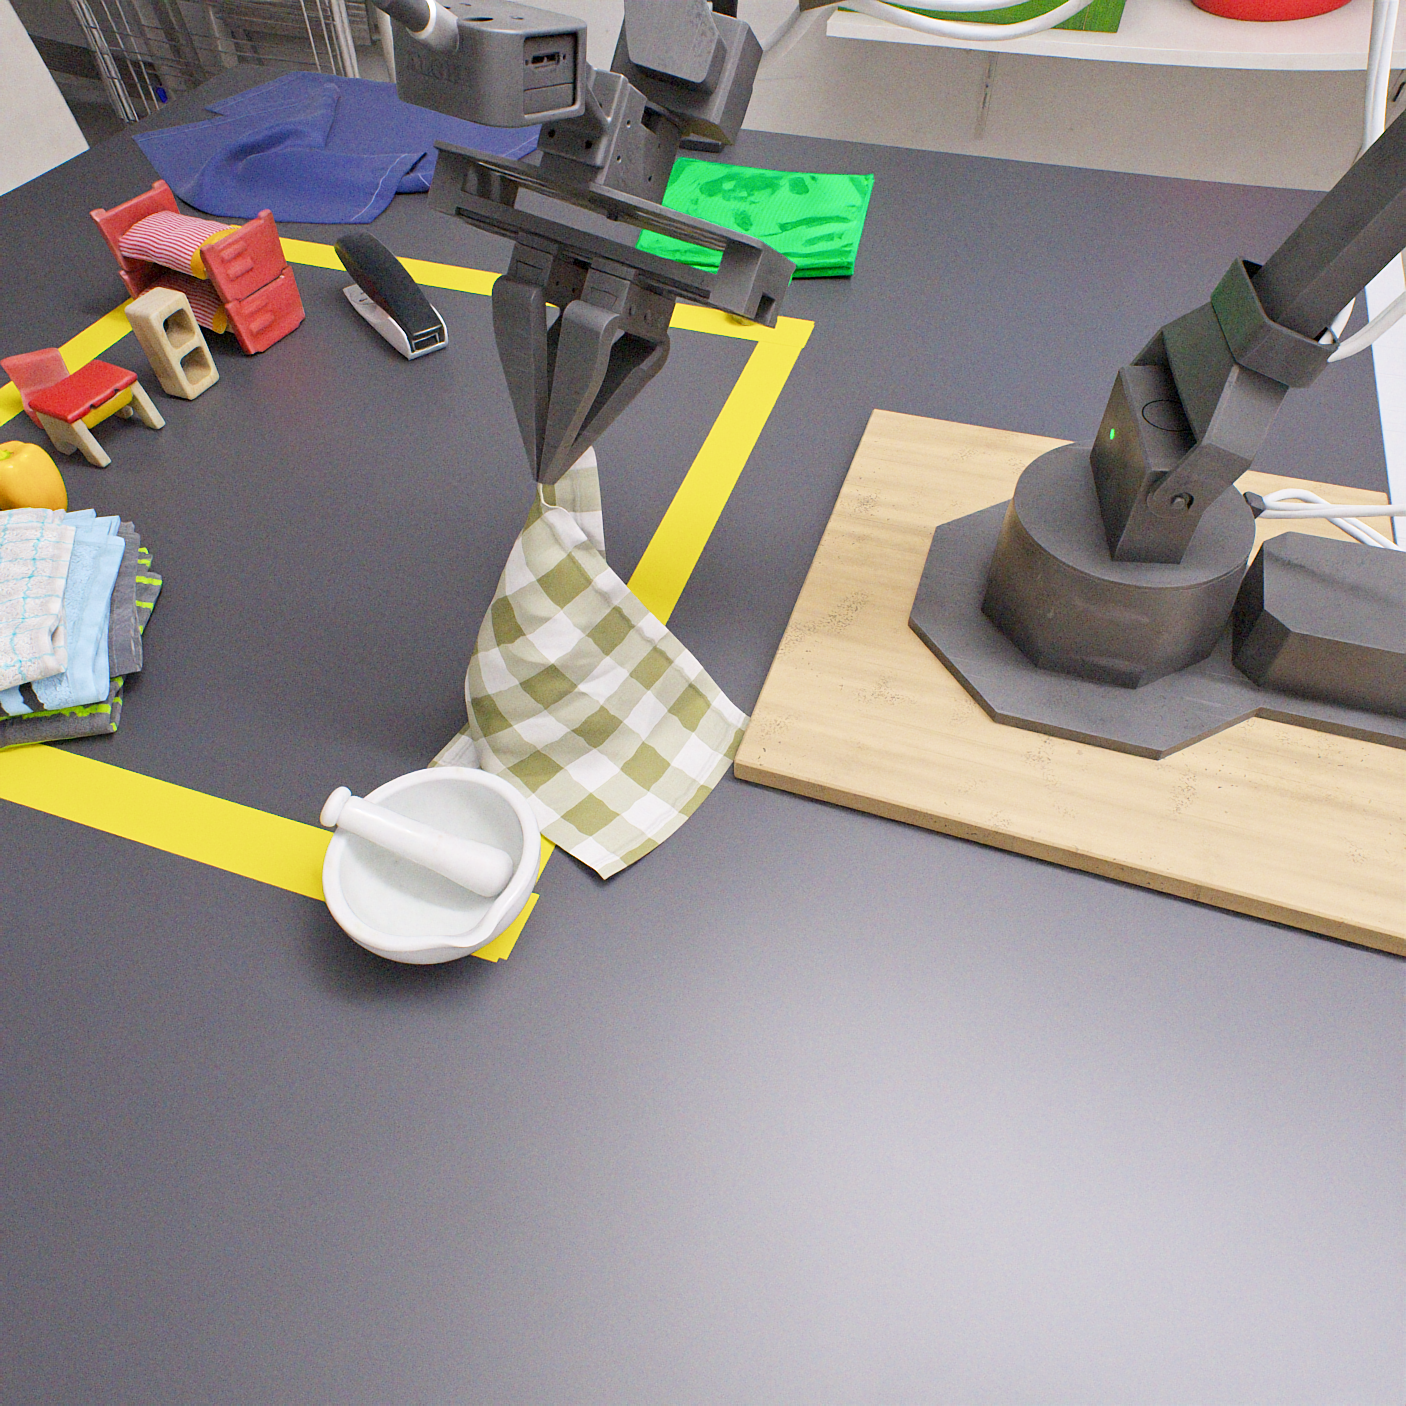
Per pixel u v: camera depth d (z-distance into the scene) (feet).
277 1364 1.300
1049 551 1.763
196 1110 1.498
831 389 2.658
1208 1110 1.476
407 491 2.411
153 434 2.567
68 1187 1.438
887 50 6.068
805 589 2.097
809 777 1.788
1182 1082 1.501
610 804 1.816
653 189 1.310
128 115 7.202
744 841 1.771
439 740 1.927
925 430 2.441
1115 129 5.988
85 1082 1.528
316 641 2.100
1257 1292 1.334
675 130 1.299
